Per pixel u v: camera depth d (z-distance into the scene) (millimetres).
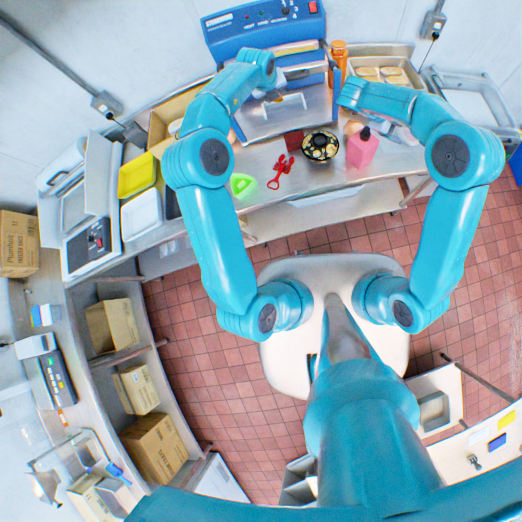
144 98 556
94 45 267
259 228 1364
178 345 1572
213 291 345
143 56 390
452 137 201
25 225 567
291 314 502
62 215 565
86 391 670
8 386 449
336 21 507
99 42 269
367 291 551
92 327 1070
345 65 591
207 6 331
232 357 1588
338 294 612
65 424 630
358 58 660
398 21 517
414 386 1390
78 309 1082
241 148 708
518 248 1674
